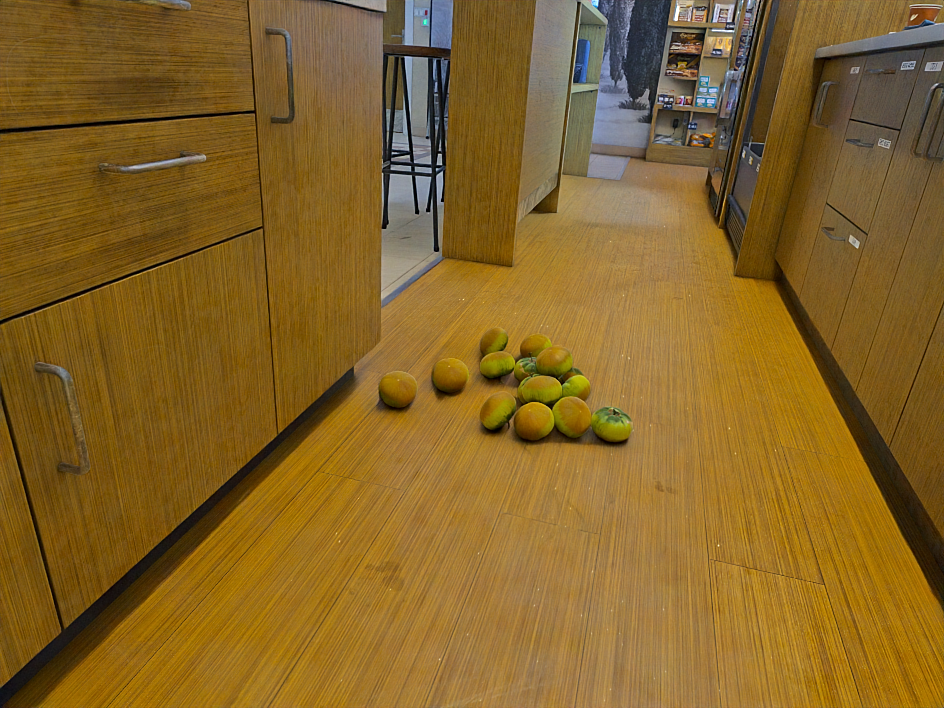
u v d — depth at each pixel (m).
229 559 1.084
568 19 3.268
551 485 1.335
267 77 1.028
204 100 0.896
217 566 1.068
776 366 1.975
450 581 1.069
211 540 1.123
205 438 1.027
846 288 1.789
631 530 1.218
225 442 1.082
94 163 0.737
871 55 1.921
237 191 1.002
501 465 1.391
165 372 0.910
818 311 2.016
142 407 0.877
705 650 0.972
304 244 1.229
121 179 0.778
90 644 0.915
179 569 1.056
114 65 0.741
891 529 1.270
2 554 0.705
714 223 3.922
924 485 1.177
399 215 3.588
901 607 1.079
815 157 2.382
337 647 0.936
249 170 1.022
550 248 3.122
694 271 2.904
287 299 1.201
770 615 1.044
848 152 1.985
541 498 1.292
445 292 2.423
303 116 1.150
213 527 1.154
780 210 2.731
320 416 1.533
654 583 1.094
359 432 1.478
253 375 1.132
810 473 1.437
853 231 1.812
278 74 1.056
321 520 1.190
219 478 1.083
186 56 0.849
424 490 1.293
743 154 3.489
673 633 0.998
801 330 2.283
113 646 0.914
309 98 1.160
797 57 2.512
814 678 0.938
